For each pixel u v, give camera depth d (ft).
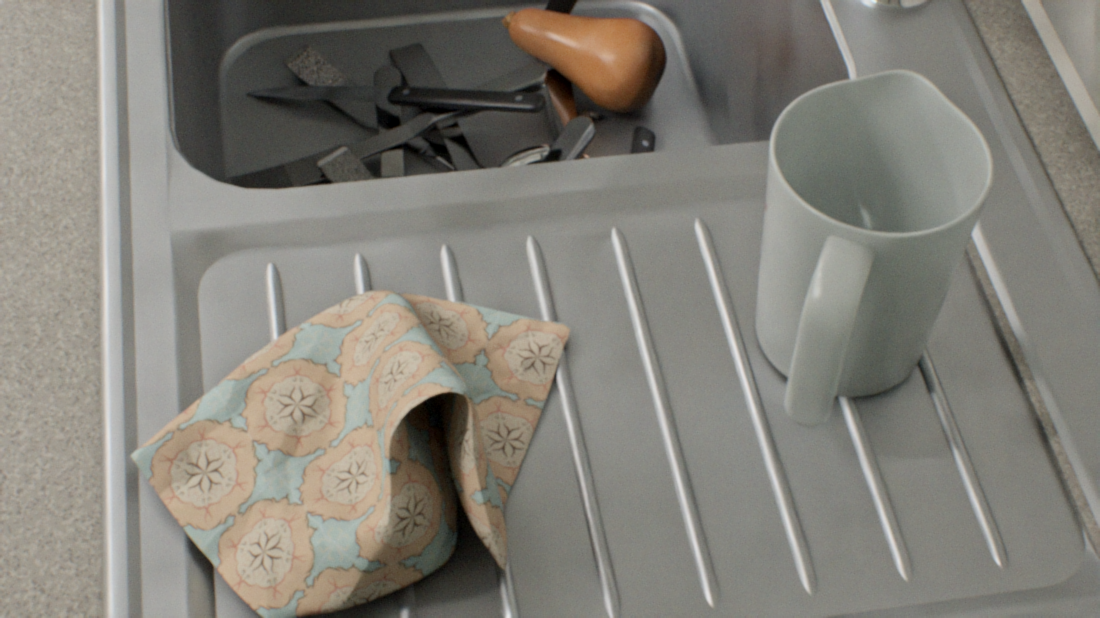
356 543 2.516
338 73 4.420
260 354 2.780
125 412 2.792
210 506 2.647
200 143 3.706
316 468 2.644
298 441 2.675
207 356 2.901
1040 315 2.982
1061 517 2.748
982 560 2.693
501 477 2.749
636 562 2.673
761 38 3.903
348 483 2.605
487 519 2.527
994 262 3.056
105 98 3.242
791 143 2.772
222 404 2.723
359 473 2.608
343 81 4.410
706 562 2.666
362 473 2.603
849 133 2.825
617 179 3.156
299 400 2.712
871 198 2.917
